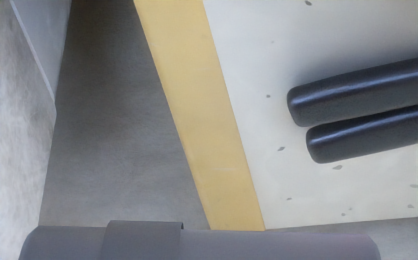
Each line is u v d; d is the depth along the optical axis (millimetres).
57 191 934
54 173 947
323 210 700
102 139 961
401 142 625
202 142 656
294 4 577
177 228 195
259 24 588
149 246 188
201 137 653
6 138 629
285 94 625
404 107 616
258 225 712
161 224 198
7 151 628
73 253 188
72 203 923
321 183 681
